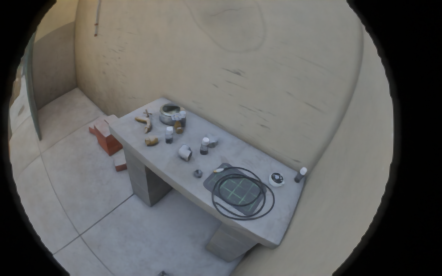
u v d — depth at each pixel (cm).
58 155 138.3
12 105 172.5
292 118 77.0
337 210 29.1
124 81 144.3
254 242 69.1
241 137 99.5
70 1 131.7
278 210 67.4
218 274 90.0
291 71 68.0
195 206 131.5
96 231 97.6
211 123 106.7
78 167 135.7
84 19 151.5
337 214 27.8
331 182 43.8
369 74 31.9
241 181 77.6
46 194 101.4
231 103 93.9
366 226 10.6
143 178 104.3
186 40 91.8
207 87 98.3
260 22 65.4
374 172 18.4
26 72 88.9
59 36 160.5
